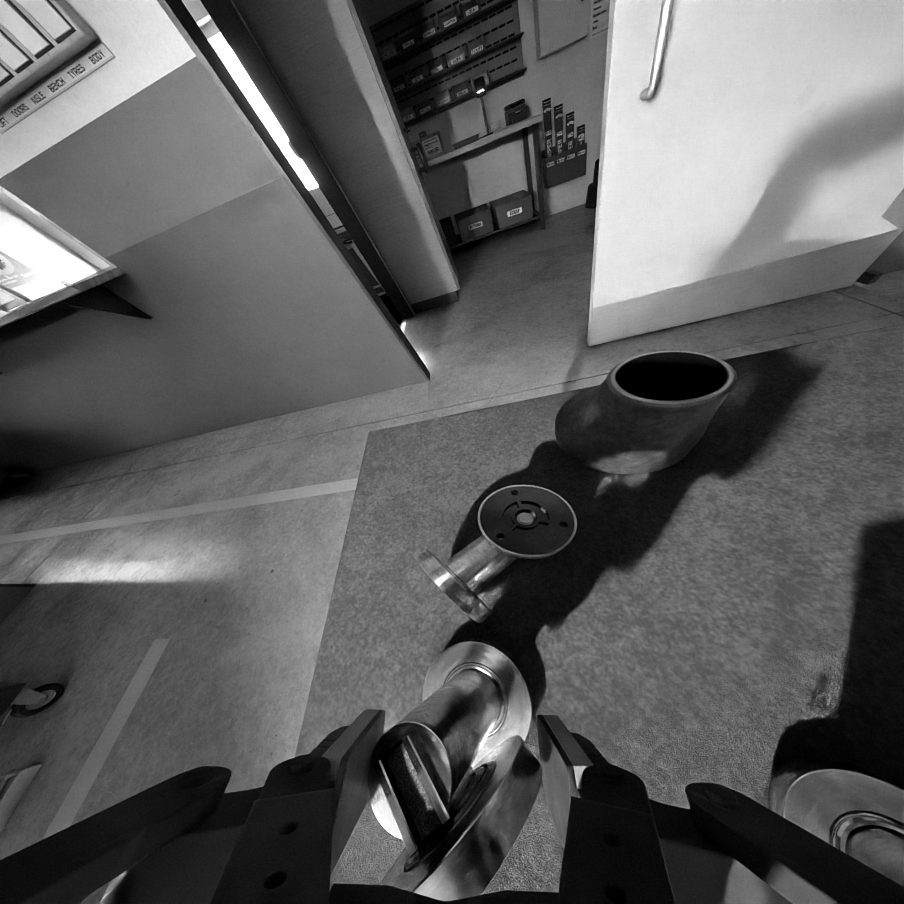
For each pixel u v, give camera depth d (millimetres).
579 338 1541
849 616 118
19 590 1415
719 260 1093
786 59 672
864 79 706
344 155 1545
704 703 113
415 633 159
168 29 616
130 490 1830
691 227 984
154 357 1420
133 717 891
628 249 1039
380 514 220
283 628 943
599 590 148
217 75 672
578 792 61
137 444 2161
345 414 1703
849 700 104
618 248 1034
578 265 2158
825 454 160
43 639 1207
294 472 1474
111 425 1922
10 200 2903
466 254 3181
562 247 2496
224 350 1404
